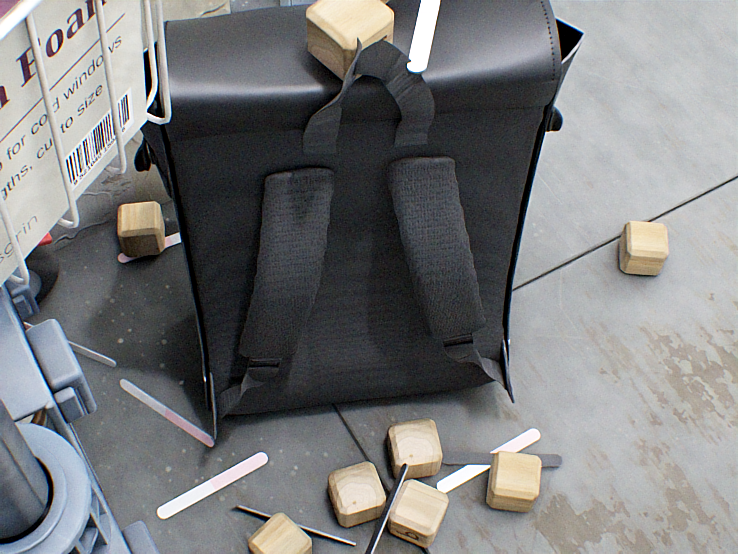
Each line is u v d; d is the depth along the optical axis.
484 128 0.829
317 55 0.746
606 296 1.194
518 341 1.162
